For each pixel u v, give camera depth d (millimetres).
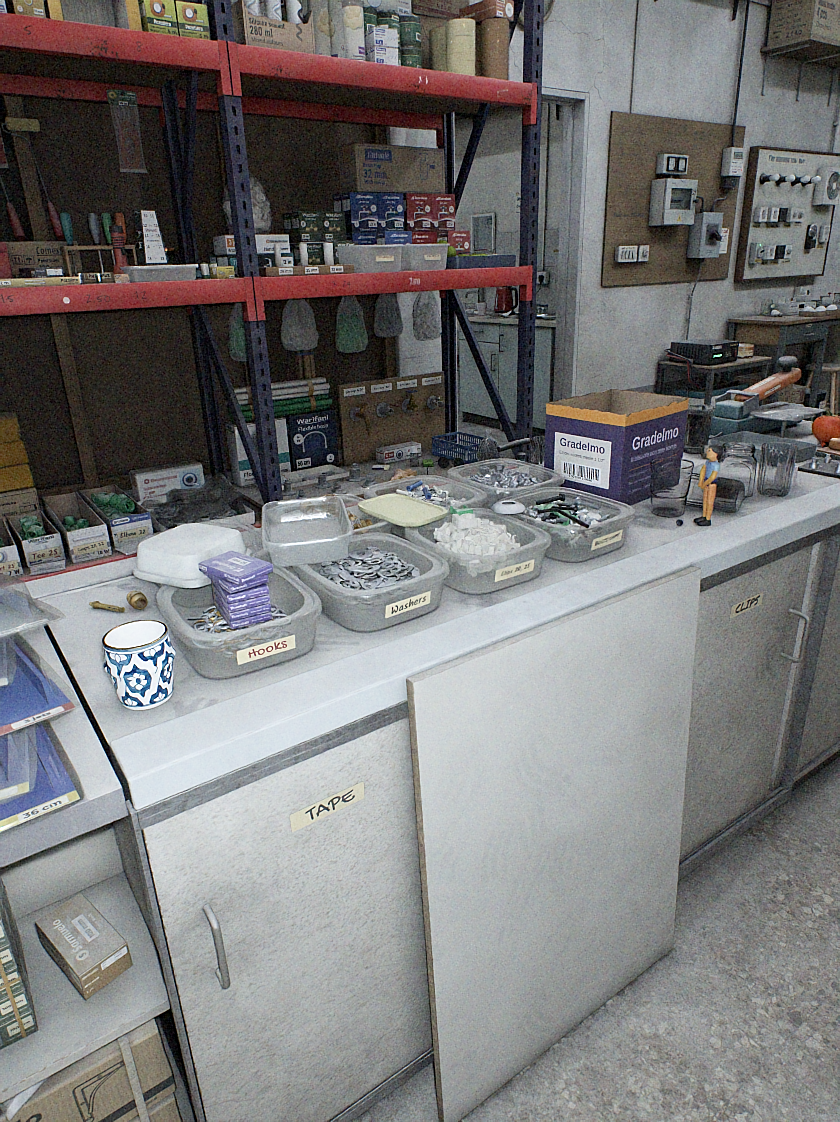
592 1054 1252
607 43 3774
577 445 1472
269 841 848
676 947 1439
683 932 1471
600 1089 1199
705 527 1337
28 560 2270
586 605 1050
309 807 867
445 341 3478
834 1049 1247
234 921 853
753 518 1356
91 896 1045
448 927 1026
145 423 3066
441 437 3571
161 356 3024
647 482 1485
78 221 2716
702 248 4483
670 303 4634
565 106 3910
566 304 4233
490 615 1020
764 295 5176
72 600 1125
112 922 1003
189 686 883
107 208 2758
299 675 887
